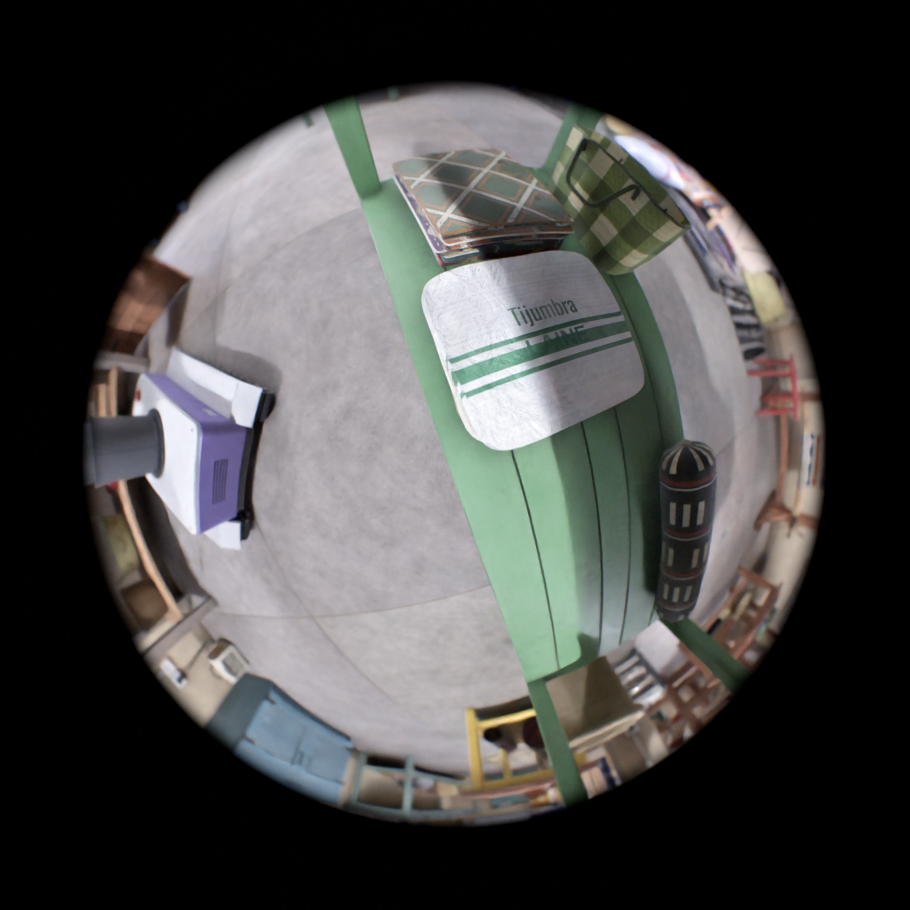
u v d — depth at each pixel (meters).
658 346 0.329
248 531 0.507
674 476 0.291
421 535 0.563
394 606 0.591
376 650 0.619
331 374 0.503
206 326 0.442
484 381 0.270
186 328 0.428
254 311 0.458
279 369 0.492
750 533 0.720
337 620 0.596
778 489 0.596
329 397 0.510
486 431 0.278
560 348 0.273
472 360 0.268
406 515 0.555
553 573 0.375
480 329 0.265
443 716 0.716
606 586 0.390
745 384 0.562
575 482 0.354
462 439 0.337
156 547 0.519
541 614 0.388
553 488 0.353
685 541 0.284
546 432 0.281
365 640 0.611
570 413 0.279
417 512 0.555
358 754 0.839
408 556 0.569
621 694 0.323
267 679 0.670
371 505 0.548
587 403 0.277
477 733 0.551
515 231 0.238
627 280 0.309
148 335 0.382
